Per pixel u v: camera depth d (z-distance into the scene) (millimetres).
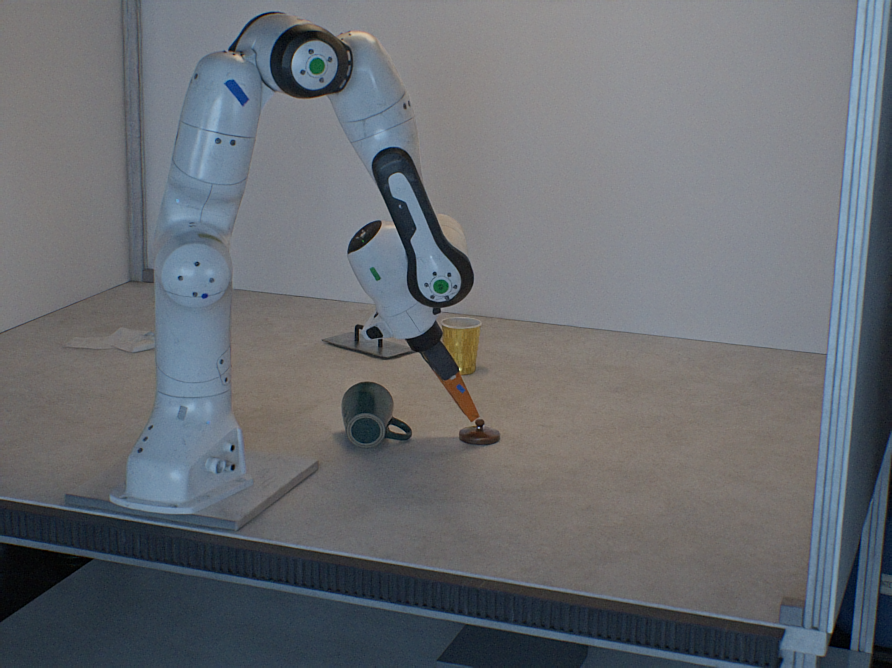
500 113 3325
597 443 2654
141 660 3171
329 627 3334
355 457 2561
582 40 3230
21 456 2530
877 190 1895
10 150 3194
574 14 3223
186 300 2224
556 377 3017
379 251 2456
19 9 3172
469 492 2421
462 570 2139
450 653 3005
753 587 2107
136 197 3630
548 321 3398
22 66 3202
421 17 3333
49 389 2873
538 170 3326
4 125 3167
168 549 2246
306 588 2183
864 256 1856
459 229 2487
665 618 2017
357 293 3534
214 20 3493
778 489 2464
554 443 2649
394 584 2137
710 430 2733
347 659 3196
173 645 3238
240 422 2718
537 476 2495
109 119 3529
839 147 3110
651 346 3243
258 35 2272
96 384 2908
